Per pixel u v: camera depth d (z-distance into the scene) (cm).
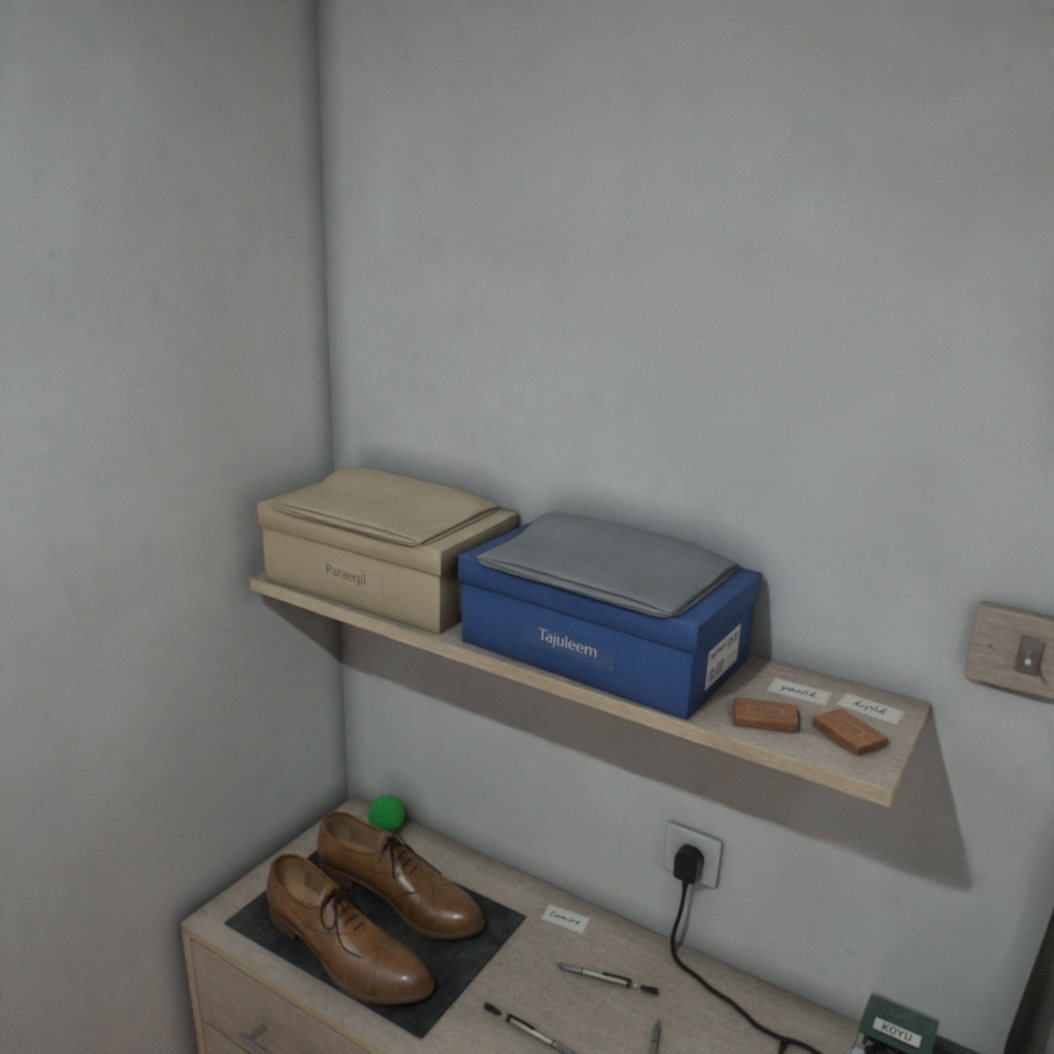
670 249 111.2
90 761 123.0
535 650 114.0
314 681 158.9
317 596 132.6
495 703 146.9
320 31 129.9
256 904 144.0
